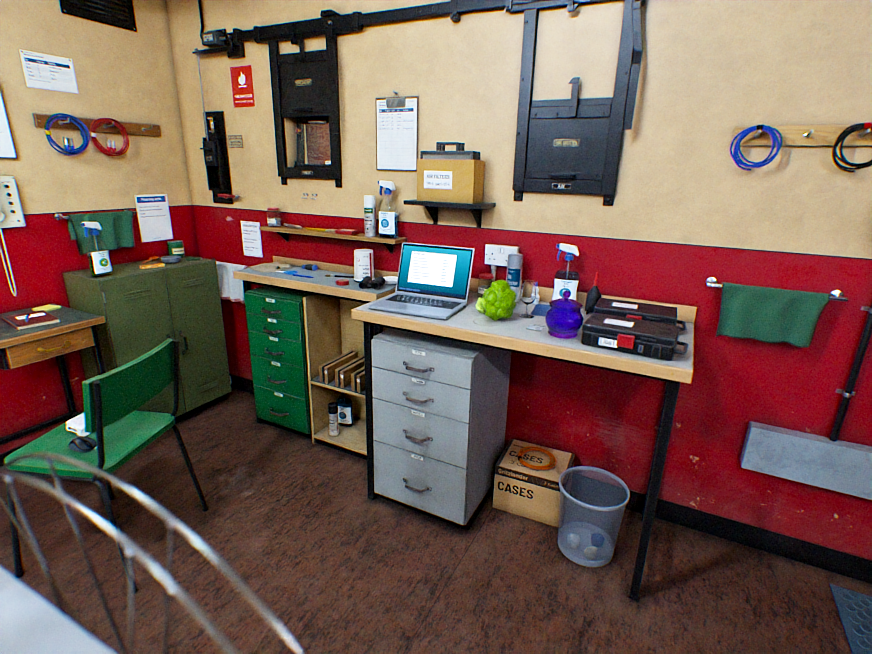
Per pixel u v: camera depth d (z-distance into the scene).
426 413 1.886
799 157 1.563
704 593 1.732
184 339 2.652
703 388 1.882
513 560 1.858
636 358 1.456
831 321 1.638
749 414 1.831
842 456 1.676
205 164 2.716
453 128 2.068
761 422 1.820
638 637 1.562
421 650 1.502
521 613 1.636
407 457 1.993
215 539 1.926
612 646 1.530
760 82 1.558
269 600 1.662
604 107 1.764
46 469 1.586
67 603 0.801
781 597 1.723
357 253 2.291
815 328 1.664
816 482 1.734
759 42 1.533
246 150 2.636
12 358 1.915
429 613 1.628
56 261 2.356
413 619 1.605
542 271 2.054
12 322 2.024
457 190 1.984
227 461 2.433
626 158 1.794
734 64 1.576
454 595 1.699
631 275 1.894
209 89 2.643
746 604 1.692
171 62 2.697
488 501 2.186
